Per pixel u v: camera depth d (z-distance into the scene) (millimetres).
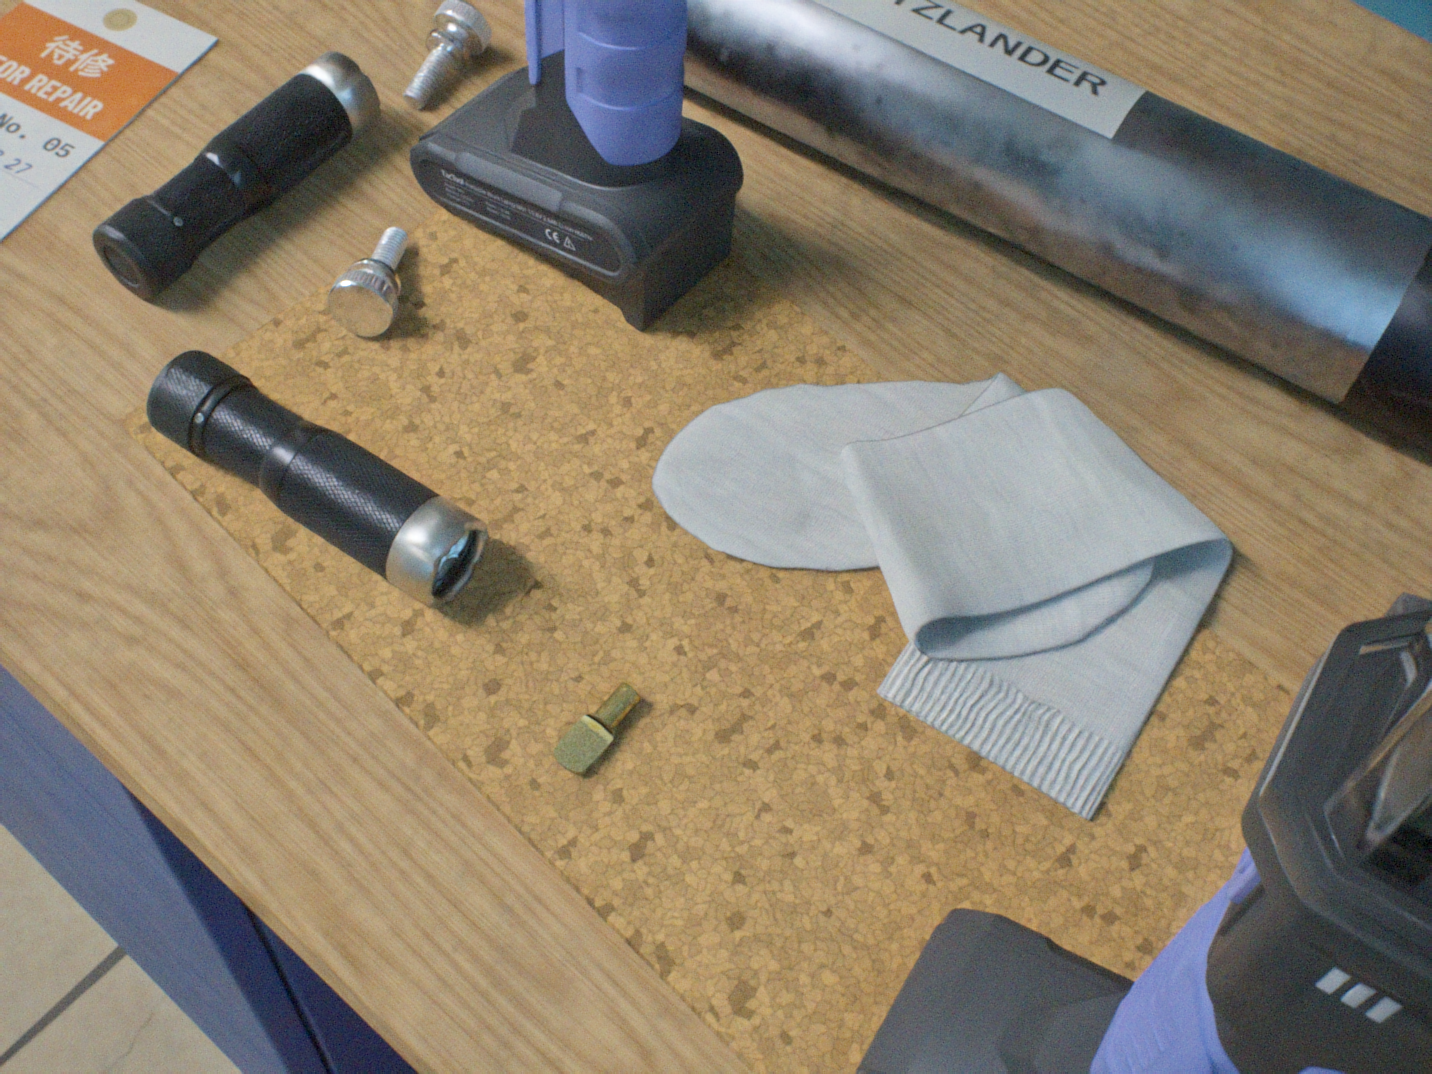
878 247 499
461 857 385
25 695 548
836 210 507
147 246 456
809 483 441
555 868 383
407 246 483
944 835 390
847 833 389
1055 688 410
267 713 403
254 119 481
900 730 404
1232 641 429
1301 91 548
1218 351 483
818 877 382
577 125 432
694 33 494
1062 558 424
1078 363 478
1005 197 469
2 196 491
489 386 456
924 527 423
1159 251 452
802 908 378
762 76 490
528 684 406
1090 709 407
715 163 453
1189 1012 256
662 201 443
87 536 429
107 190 496
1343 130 538
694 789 393
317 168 505
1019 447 442
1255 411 471
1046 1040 323
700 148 452
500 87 486
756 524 433
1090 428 446
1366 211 440
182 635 414
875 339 479
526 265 482
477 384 457
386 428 447
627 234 437
